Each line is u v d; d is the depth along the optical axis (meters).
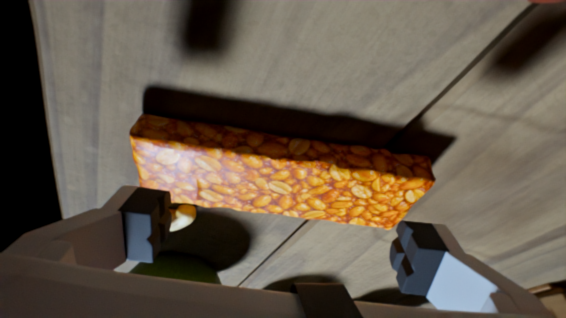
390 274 0.248
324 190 0.138
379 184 0.134
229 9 0.094
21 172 1.552
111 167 0.155
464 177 0.152
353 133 0.132
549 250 0.210
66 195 0.176
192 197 0.145
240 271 0.254
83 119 0.131
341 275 0.253
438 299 0.099
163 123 0.123
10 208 1.841
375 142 0.135
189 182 0.137
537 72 0.105
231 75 0.112
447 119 0.124
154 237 0.102
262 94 0.118
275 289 0.283
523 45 0.098
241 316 0.056
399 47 0.102
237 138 0.125
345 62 0.106
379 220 0.156
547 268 0.234
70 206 0.185
